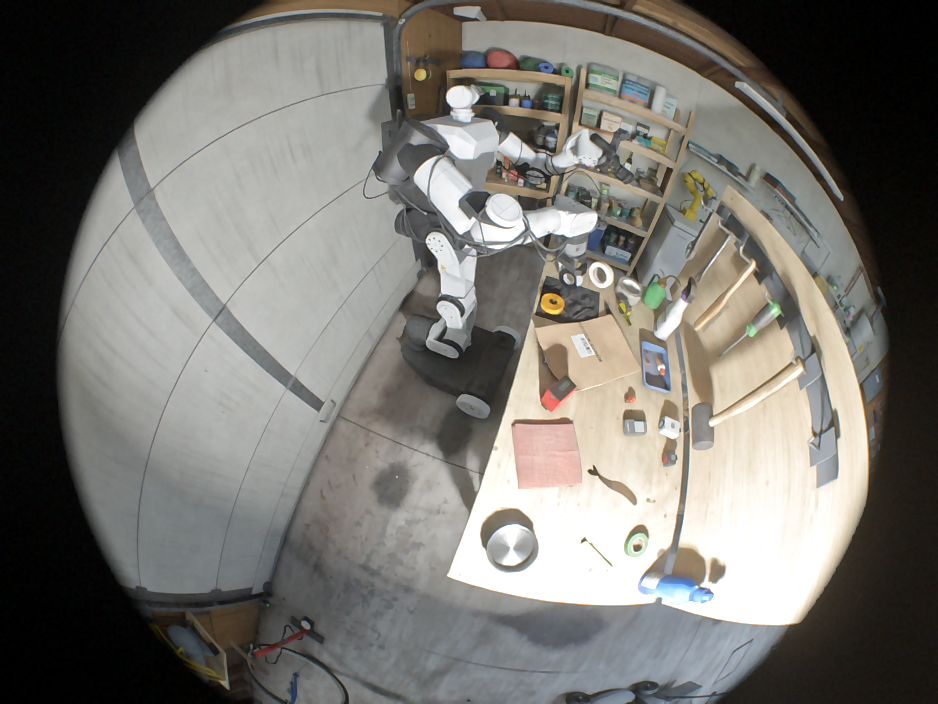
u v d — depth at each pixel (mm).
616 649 687
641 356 691
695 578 262
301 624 735
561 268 817
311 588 927
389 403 1580
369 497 1277
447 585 1032
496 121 600
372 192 1168
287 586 896
